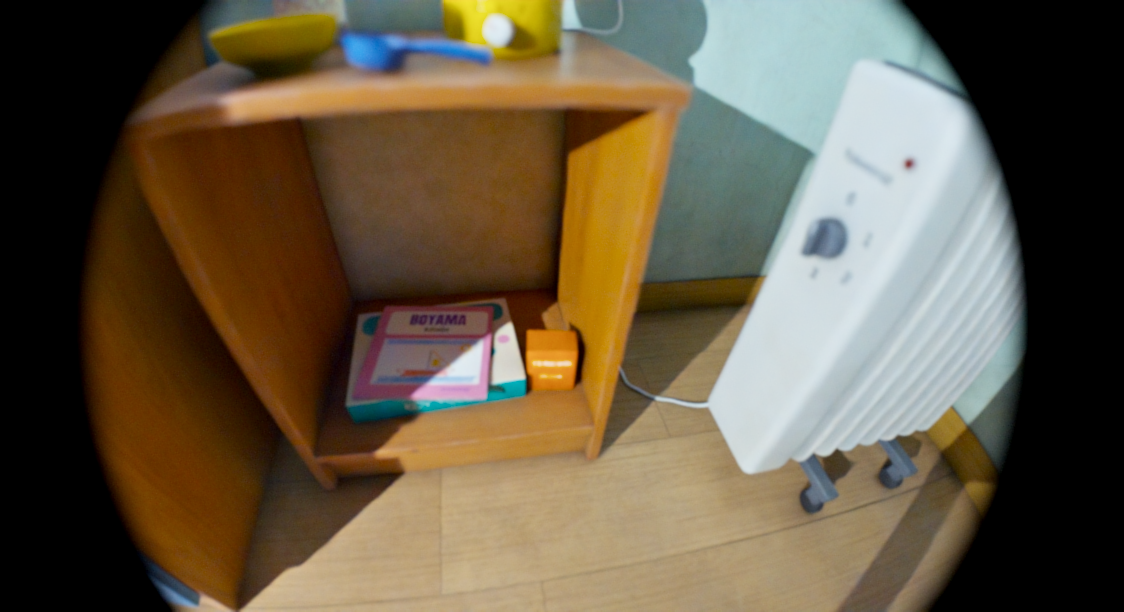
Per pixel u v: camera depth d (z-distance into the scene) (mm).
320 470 573
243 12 467
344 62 336
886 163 321
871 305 365
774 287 487
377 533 573
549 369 628
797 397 464
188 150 317
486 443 594
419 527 585
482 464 667
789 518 615
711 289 962
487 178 687
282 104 263
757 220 858
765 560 567
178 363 439
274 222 486
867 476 671
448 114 608
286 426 497
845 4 581
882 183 328
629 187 401
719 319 971
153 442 380
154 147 270
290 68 308
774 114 703
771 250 921
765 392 518
